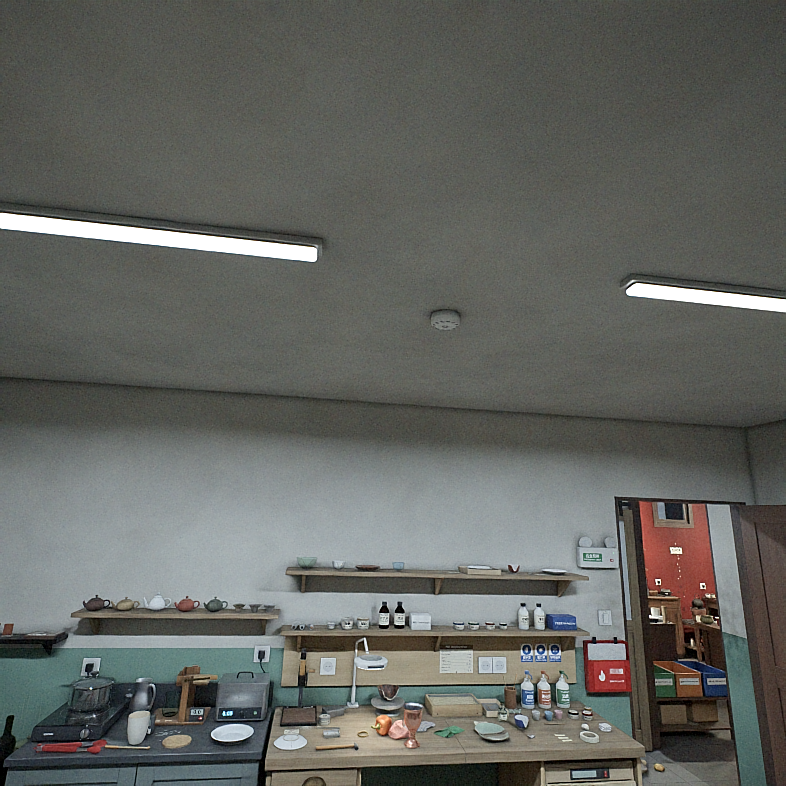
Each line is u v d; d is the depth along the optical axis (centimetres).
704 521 834.8
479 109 89.9
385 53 79.7
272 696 270.7
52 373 280.3
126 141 100.9
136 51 80.9
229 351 230.7
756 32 74.2
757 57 78.1
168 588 278.7
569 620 296.2
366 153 101.8
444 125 93.8
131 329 206.8
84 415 294.2
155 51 80.8
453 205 117.6
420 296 166.4
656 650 516.2
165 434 298.6
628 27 74.1
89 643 266.5
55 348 235.5
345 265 147.6
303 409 315.2
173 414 302.2
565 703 284.5
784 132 92.6
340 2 72.0
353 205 119.0
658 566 803.2
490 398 301.5
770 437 340.2
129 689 263.0
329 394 305.9
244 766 219.1
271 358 238.9
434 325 180.0
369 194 114.7
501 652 295.7
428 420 326.1
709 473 348.1
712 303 153.5
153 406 301.5
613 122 91.7
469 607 301.1
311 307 178.4
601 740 243.5
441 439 324.2
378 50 79.2
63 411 293.0
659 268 142.9
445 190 112.4
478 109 89.9
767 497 339.1
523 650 297.8
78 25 76.9
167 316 191.5
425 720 260.0
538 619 295.3
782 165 101.0
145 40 79.0
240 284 162.4
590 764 237.3
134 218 126.7
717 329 185.0
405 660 286.6
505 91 85.9
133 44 79.7
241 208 121.7
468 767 279.8
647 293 148.4
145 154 104.4
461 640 293.9
